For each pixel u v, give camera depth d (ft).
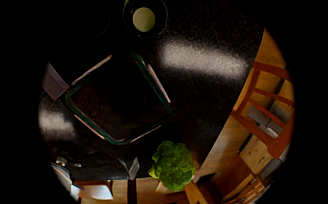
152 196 7.980
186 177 0.926
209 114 1.167
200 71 0.888
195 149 1.450
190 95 0.988
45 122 0.795
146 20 0.574
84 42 0.608
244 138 6.429
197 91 0.983
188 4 0.622
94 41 0.621
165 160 0.941
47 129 0.832
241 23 0.741
